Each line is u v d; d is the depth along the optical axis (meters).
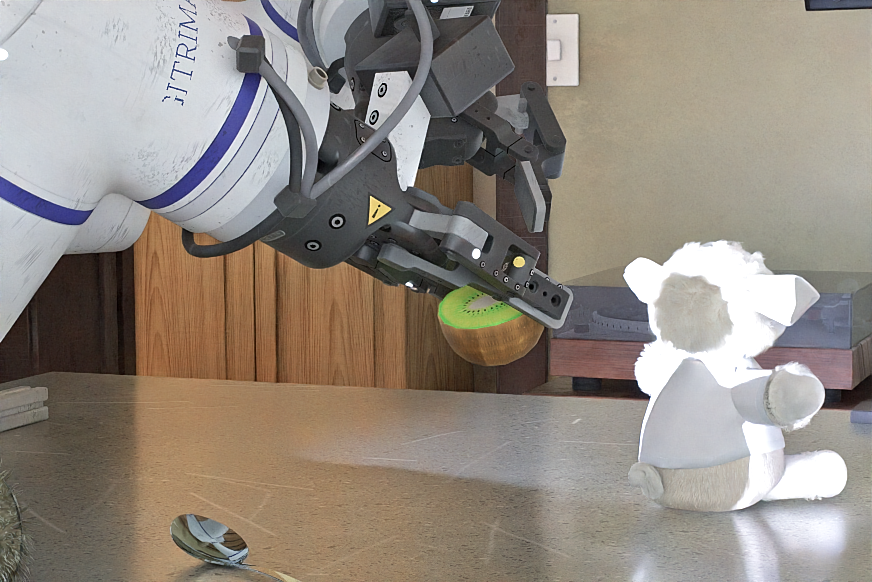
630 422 1.777
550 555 1.251
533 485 1.483
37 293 3.699
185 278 5.448
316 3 1.170
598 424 1.767
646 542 1.287
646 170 3.256
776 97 3.168
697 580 1.183
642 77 3.244
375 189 0.920
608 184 3.281
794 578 1.187
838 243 3.154
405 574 1.203
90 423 1.790
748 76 3.181
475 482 1.497
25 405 1.778
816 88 3.144
